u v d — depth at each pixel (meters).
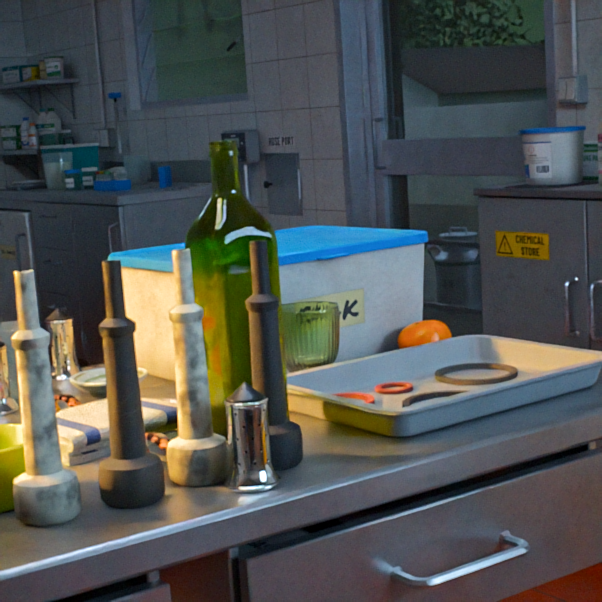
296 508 1.089
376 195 4.749
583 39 3.644
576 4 3.646
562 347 1.461
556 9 3.713
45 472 1.043
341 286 1.575
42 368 1.033
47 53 6.815
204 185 5.289
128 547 0.996
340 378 1.445
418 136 10.339
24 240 5.884
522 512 1.257
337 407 1.295
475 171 4.271
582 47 3.652
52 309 5.660
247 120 5.227
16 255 5.999
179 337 1.114
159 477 1.083
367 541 1.144
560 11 3.701
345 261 1.573
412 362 1.510
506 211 3.317
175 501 1.086
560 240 3.170
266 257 1.143
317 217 4.908
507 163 4.136
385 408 1.224
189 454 1.116
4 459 1.072
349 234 1.717
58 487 1.037
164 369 1.586
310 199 4.929
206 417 1.128
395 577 1.162
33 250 5.860
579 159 3.287
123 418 1.069
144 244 5.125
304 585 1.107
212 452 1.120
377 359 1.479
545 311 3.252
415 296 1.658
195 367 1.118
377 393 1.429
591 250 3.088
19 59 7.035
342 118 4.673
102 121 6.327
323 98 4.756
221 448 1.128
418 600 1.188
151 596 1.018
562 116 3.757
